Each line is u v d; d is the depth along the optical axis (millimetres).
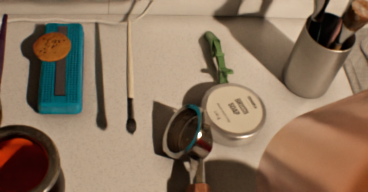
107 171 610
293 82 720
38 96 631
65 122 641
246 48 772
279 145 157
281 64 764
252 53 768
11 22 728
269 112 705
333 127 76
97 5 749
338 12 833
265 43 785
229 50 764
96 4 747
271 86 735
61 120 642
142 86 696
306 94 723
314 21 663
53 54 665
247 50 770
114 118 658
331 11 829
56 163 482
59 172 506
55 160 484
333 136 69
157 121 666
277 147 160
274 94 726
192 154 599
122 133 646
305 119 151
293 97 729
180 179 620
